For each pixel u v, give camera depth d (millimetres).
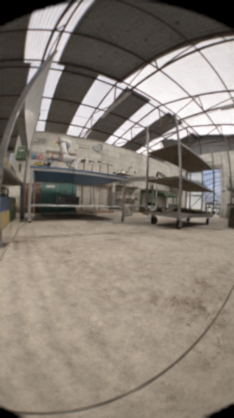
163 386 56
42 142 2672
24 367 67
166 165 5094
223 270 439
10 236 796
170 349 142
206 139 4480
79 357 127
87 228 1341
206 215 1838
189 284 381
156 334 190
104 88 2547
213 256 616
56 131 4387
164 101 2895
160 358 124
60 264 514
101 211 3470
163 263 574
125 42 751
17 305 227
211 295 294
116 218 2391
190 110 2926
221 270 442
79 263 545
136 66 1539
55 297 301
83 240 906
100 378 84
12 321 169
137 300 320
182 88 1938
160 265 554
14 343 113
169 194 4378
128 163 4085
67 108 3233
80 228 1318
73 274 447
